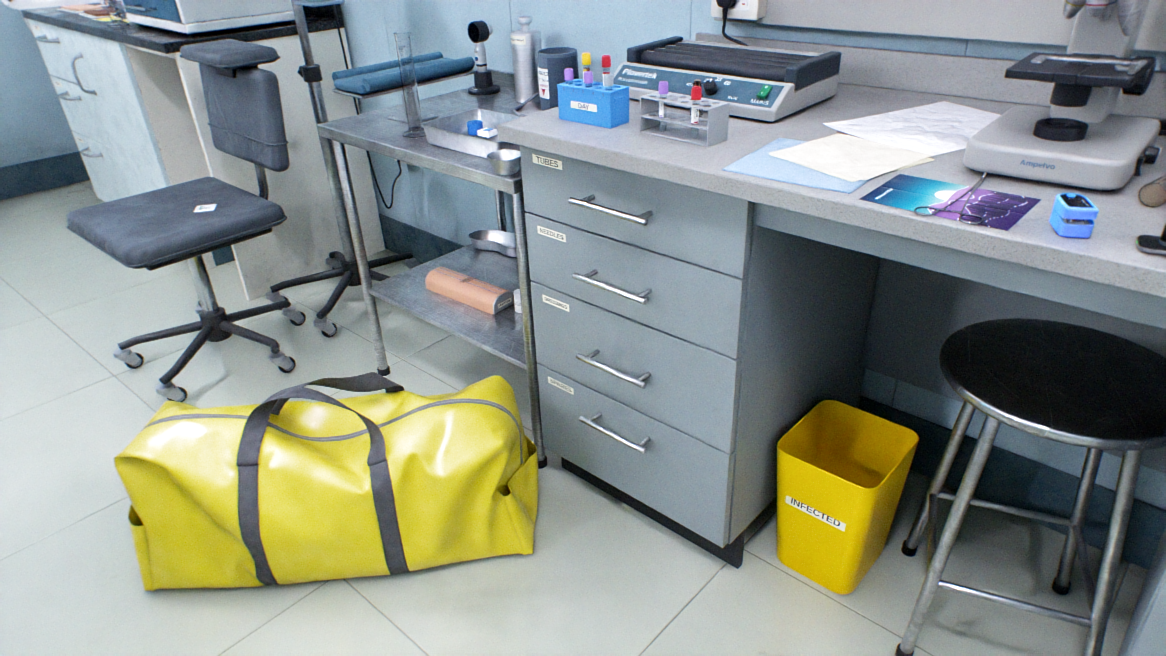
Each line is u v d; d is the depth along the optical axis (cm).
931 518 143.7
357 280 263.5
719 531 148.5
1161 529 151.1
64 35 284.0
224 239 205.7
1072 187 101.2
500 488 157.2
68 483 190.3
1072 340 125.4
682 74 145.5
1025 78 99.6
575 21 199.4
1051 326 129.4
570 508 175.6
